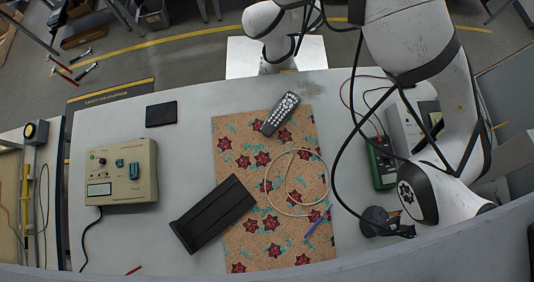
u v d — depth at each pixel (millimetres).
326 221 588
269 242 578
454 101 251
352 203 602
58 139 664
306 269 158
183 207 606
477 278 140
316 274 149
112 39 1845
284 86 687
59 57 1836
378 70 700
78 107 1673
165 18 1711
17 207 590
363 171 622
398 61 211
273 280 149
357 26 256
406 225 331
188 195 614
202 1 1712
